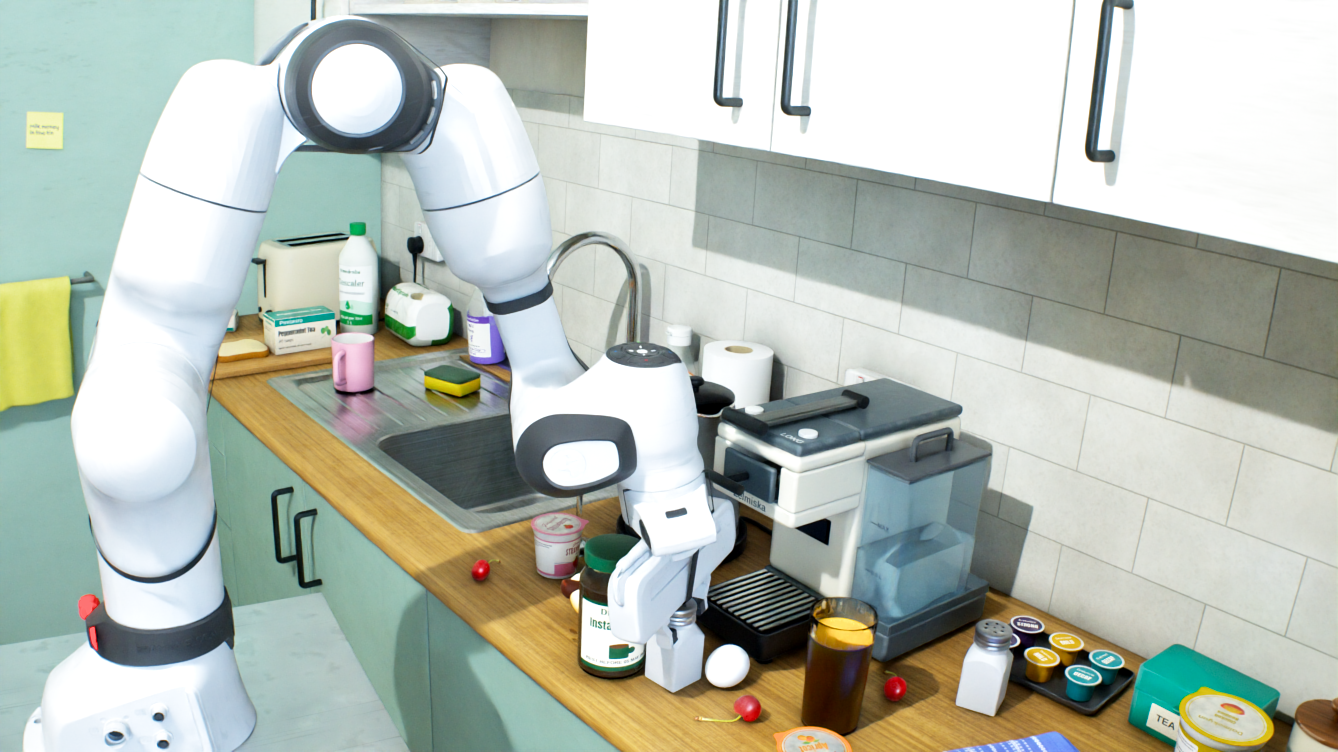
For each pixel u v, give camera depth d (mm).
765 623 1226
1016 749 1060
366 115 800
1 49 2001
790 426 1204
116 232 2262
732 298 1738
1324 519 1070
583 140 1980
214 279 848
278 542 1791
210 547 929
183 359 895
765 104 1175
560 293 2108
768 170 1635
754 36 1171
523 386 1101
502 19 2144
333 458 1719
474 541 1476
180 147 810
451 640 1399
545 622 1285
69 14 2070
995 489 1403
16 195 2100
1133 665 1245
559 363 1110
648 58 1312
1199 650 1203
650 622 1069
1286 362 1083
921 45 1006
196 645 923
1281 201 771
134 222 827
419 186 920
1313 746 968
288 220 2520
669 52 1281
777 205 1632
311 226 2562
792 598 1284
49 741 892
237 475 2034
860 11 1055
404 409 1972
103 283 2271
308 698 1059
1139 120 851
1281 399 1093
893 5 1023
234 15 2300
